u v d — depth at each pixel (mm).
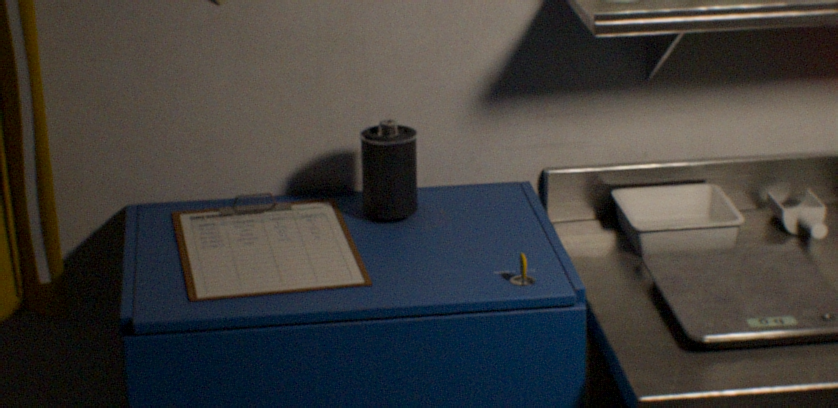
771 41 2723
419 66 2670
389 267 2445
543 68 2694
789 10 2451
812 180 2781
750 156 2768
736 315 2366
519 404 2397
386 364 2354
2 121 2604
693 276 2486
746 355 2317
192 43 2618
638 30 2435
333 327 2328
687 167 2749
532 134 2727
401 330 2341
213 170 2685
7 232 2643
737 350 2331
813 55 2739
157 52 2616
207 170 2684
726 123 2758
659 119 2743
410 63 2667
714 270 2504
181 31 2610
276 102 2662
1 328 2728
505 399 2392
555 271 2423
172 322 2299
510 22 2665
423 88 2682
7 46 2547
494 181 2744
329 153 2698
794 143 2783
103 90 2625
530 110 2714
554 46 2685
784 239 2673
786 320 2348
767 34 2719
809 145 2787
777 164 2765
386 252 2494
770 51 2728
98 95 2627
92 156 2656
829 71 2750
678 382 2250
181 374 2324
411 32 2652
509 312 2352
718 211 2707
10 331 2731
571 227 2731
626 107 2730
